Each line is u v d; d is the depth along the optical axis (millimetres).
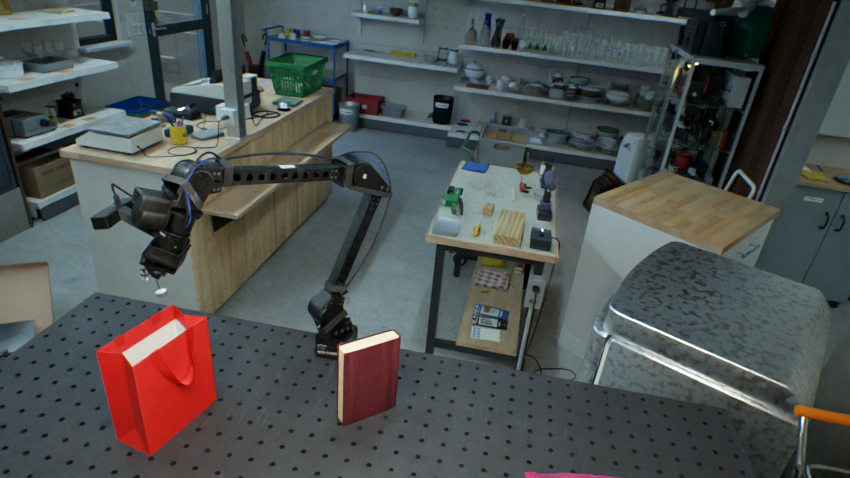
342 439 1306
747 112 3634
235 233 3188
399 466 1253
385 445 1302
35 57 4017
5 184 3559
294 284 3495
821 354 1765
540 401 1484
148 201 1046
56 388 1361
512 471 1271
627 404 1506
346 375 1270
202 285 2929
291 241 3987
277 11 6738
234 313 3169
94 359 1463
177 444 1248
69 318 1602
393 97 6893
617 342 1781
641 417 1466
